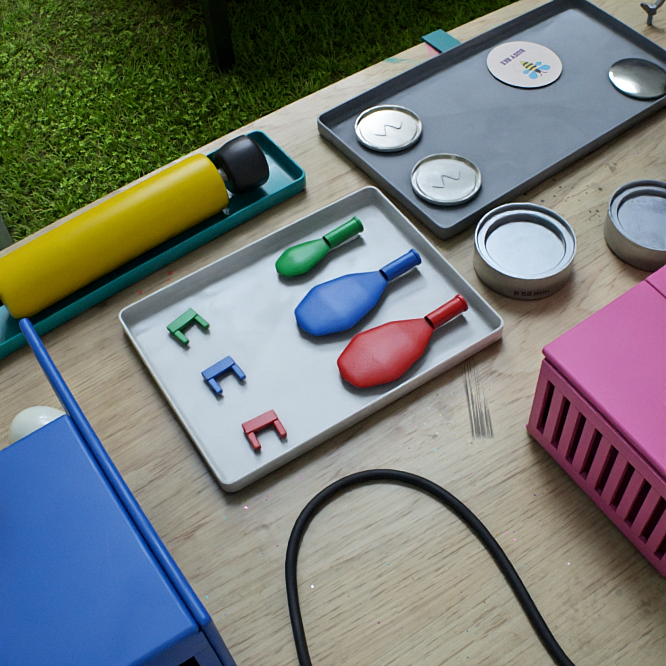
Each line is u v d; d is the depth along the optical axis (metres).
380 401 0.615
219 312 0.681
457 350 0.649
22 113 1.992
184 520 0.585
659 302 0.549
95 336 0.677
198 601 0.363
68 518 0.386
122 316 0.671
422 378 0.626
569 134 0.774
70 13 2.221
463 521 0.574
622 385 0.516
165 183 0.692
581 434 0.540
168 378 0.649
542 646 0.523
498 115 0.792
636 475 0.506
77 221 0.675
